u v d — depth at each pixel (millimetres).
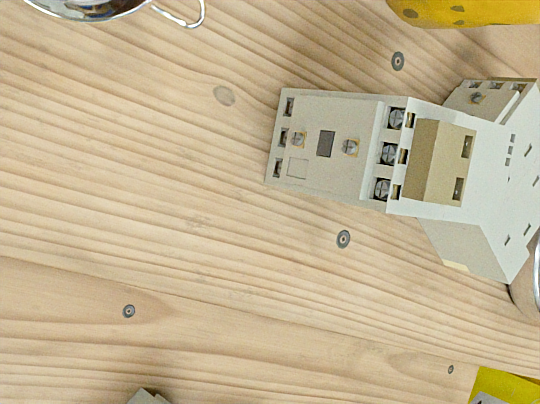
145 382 528
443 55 394
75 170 275
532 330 507
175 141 299
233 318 568
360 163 281
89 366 496
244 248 333
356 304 387
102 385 506
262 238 338
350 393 672
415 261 412
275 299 350
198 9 295
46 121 264
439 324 437
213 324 557
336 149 292
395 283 404
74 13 228
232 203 324
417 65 383
